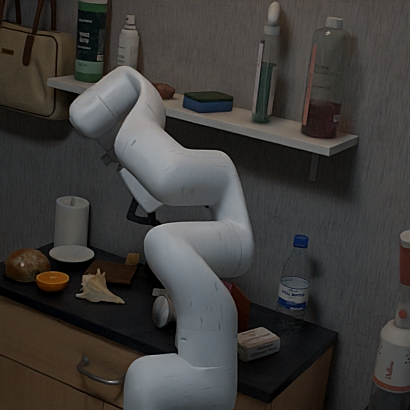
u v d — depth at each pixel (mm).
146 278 1978
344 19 1688
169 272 1128
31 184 2210
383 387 1657
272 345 1683
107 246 2127
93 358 1772
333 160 1767
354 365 1849
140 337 1698
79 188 2131
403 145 1684
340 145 1646
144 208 1507
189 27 1869
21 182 2226
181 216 1993
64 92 1988
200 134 1916
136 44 1862
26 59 1974
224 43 1834
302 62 1753
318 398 1844
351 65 1702
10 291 1835
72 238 2050
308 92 1642
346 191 1768
